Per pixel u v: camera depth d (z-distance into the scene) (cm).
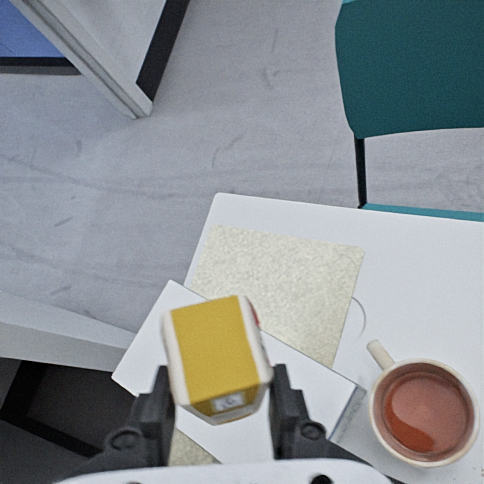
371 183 129.9
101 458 13.4
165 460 15.3
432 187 122.8
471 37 48.2
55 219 174.5
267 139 148.5
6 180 191.8
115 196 166.6
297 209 49.7
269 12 164.1
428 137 127.5
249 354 15.0
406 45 50.7
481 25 46.9
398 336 41.7
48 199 179.2
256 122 152.2
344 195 132.0
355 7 47.9
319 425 14.9
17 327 47.5
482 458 36.6
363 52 52.4
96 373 146.4
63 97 193.9
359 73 54.9
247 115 154.6
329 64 147.8
